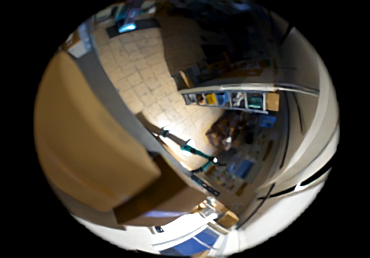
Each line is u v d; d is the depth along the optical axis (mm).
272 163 2872
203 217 819
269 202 708
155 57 1680
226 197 2721
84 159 89
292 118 1825
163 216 197
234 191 2791
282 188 662
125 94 1575
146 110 1938
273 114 5178
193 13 1203
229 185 3149
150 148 359
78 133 82
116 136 161
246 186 2739
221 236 348
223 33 2789
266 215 389
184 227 393
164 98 2123
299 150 508
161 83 1976
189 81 1884
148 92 1861
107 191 116
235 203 2287
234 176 3209
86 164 91
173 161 450
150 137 350
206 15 1411
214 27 2347
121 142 162
